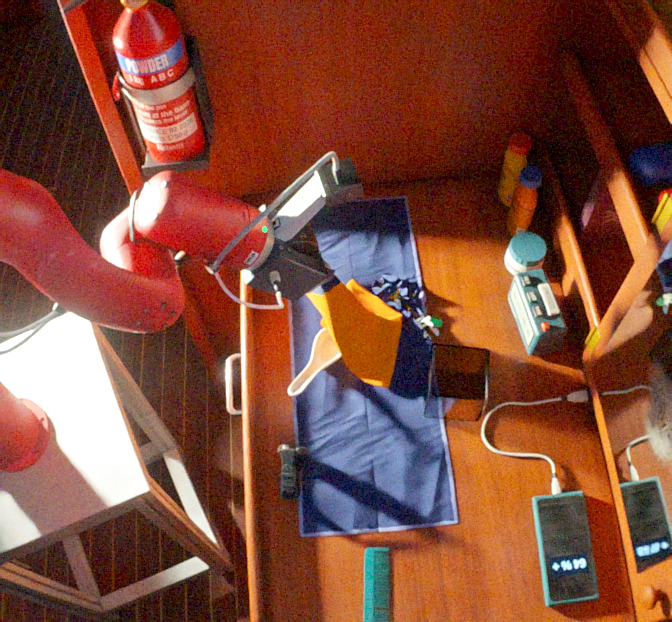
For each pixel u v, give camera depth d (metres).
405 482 0.903
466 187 1.163
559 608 0.808
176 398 1.831
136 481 0.960
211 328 1.542
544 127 1.081
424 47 0.925
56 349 1.073
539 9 0.875
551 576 0.821
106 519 0.974
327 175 0.737
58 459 0.975
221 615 1.533
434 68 0.960
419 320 1.027
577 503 0.871
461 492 0.895
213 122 0.985
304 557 0.852
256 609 0.793
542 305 0.963
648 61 0.643
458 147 1.109
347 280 1.068
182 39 0.805
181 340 1.923
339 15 0.867
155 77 0.804
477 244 1.101
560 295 1.050
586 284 0.961
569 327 1.021
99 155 2.304
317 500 0.891
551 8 0.874
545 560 0.833
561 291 1.054
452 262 1.084
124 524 1.648
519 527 0.867
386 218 1.129
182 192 0.669
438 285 1.062
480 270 1.076
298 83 0.964
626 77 0.937
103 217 2.158
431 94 1.004
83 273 0.615
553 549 0.840
